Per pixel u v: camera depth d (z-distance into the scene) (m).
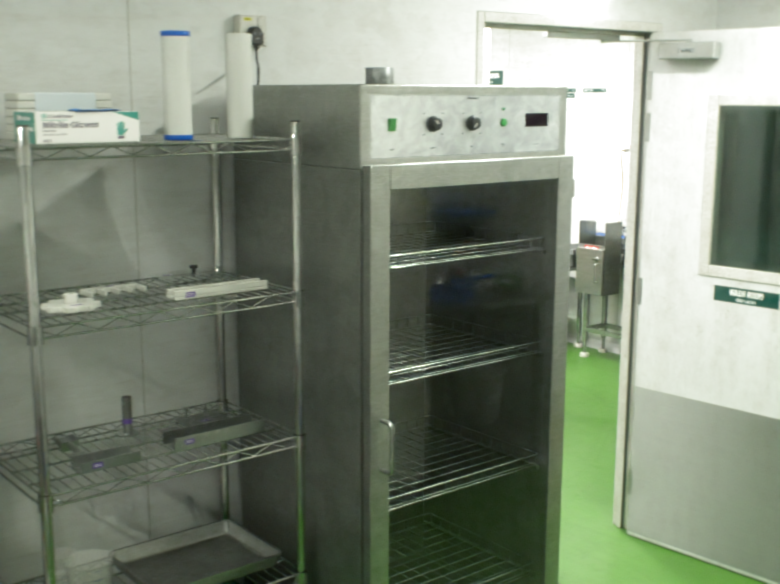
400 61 3.317
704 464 4.113
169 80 2.436
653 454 4.278
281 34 3.030
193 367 3.013
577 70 7.582
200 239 2.965
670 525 4.263
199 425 2.694
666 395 4.198
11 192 2.613
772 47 3.702
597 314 7.702
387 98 2.497
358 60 3.214
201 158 2.929
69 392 2.788
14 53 2.567
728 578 4.039
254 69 2.992
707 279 4.002
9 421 2.697
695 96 3.940
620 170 7.385
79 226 2.736
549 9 3.697
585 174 7.637
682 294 4.088
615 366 7.181
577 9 3.786
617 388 6.644
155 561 2.847
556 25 3.726
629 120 7.275
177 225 2.913
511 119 2.765
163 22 2.798
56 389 2.764
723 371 4.003
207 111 2.919
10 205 2.616
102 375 2.840
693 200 4.002
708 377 4.053
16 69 2.576
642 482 4.335
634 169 4.226
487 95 2.698
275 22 3.012
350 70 3.201
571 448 5.517
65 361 2.768
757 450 3.942
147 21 2.769
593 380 6.829
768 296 3.831
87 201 2.740
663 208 4.100
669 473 4.235
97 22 2.685
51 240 2.695
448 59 3.440
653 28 4.061
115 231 2.801
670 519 4.260
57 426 2.781
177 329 2.962
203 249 2.976
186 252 2.943
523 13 3.621
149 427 2.953
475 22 3.489
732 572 4.090
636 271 4.294
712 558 4.142
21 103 2.400
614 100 7.355
